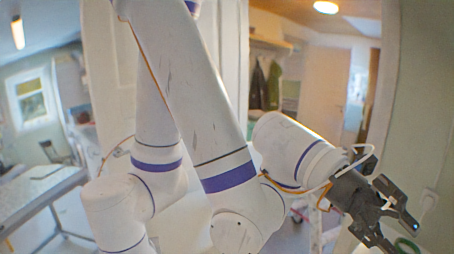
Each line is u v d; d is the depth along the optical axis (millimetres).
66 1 1075
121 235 604
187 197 1319
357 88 2830
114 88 764
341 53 2467
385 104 591
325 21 2009
